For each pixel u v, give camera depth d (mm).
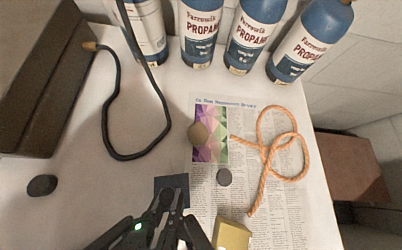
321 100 721
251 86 363
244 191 270
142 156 263
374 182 796
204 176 268
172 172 262
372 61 475
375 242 694
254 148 304
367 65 493
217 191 262
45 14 213
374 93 651
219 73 360
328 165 785
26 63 186
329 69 516
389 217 856
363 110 813
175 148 278
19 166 226
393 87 605
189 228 117
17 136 181
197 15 232
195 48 292
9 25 197
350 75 542
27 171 226
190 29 258
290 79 348
